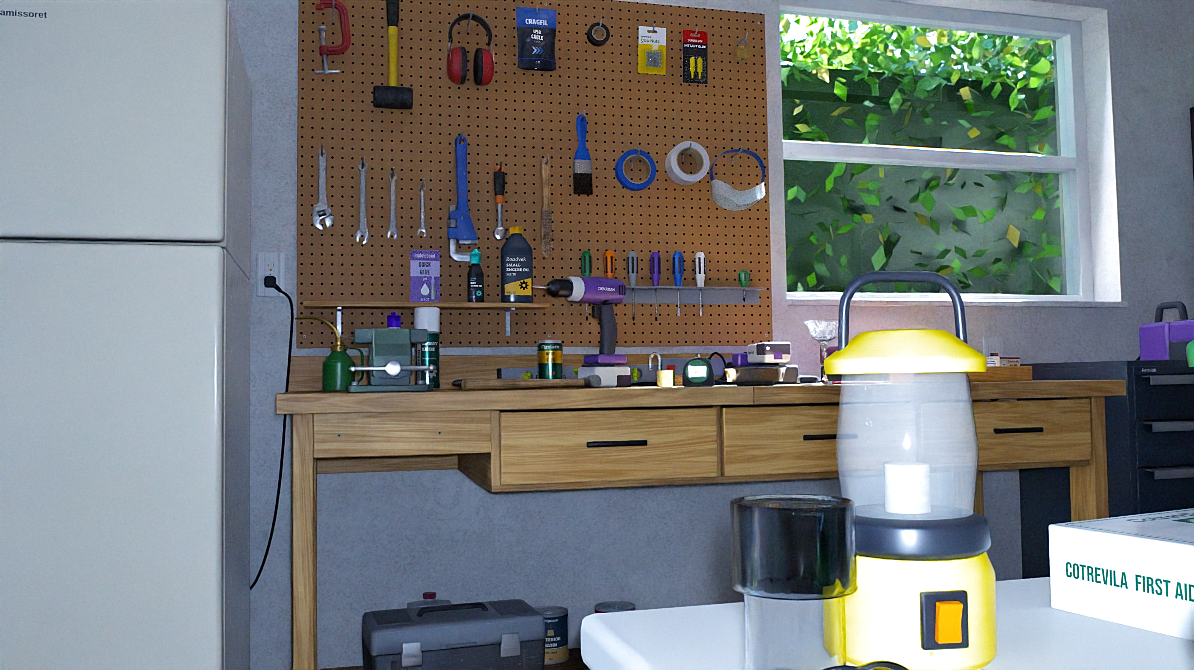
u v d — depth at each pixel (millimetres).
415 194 2655
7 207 1746
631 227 2805
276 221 2584
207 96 1844
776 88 2975
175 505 1791
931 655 655
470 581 2661
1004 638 746
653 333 2805
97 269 1779
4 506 1718
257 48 2595
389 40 2613
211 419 1815
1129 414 2685
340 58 2623
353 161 2617
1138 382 2698
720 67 2903
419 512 2637
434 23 2693
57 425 1748
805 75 4229
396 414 2046
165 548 1782
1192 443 2735
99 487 1760
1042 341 3168
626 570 2774
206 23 1850
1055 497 2957
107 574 1755
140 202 1804
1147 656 689
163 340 1801
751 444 2220
